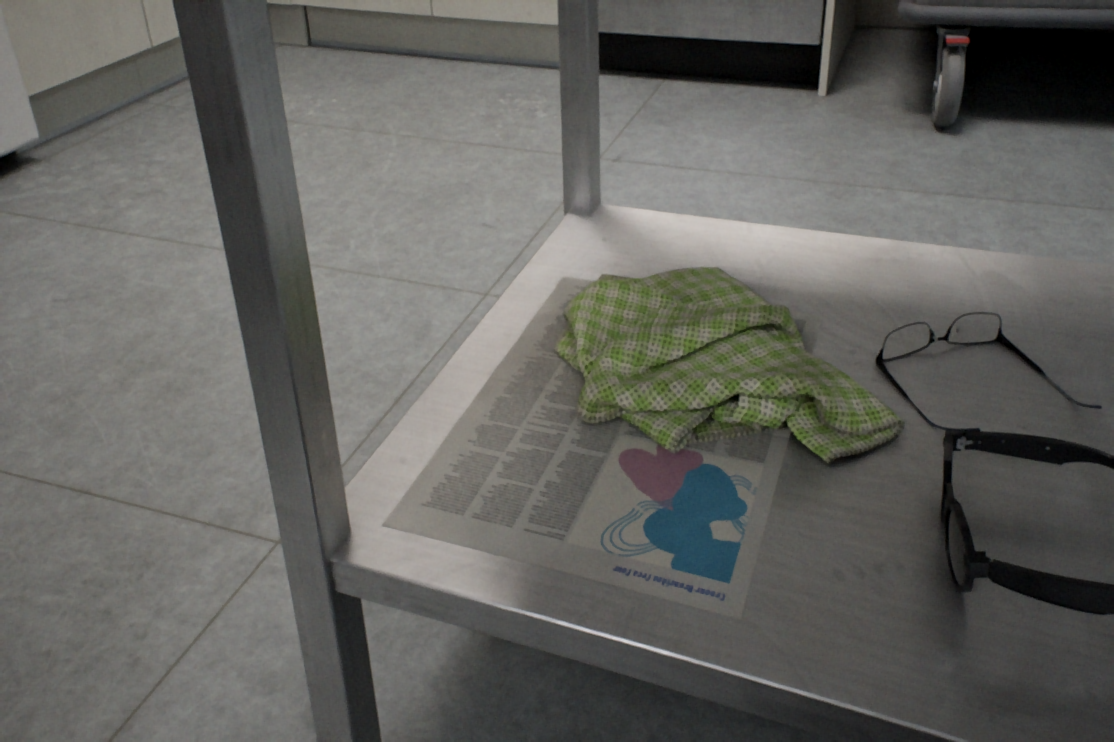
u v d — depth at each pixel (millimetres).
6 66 2123
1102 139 2110
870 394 885
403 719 975
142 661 1051
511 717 971
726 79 2564
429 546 777
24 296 1723
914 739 634
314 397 722
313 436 728
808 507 798
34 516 1250
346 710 833
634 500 812
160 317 1648
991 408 899
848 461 844
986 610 706
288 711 989
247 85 612
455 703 987
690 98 2456
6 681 1041
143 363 1532
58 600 1130
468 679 1010
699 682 682
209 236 1898
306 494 740
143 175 2158
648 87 2539
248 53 609
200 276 1764
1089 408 895
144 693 1017
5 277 1783
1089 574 732
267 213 645
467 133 2315
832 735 658
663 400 878
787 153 2135
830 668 667
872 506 797
